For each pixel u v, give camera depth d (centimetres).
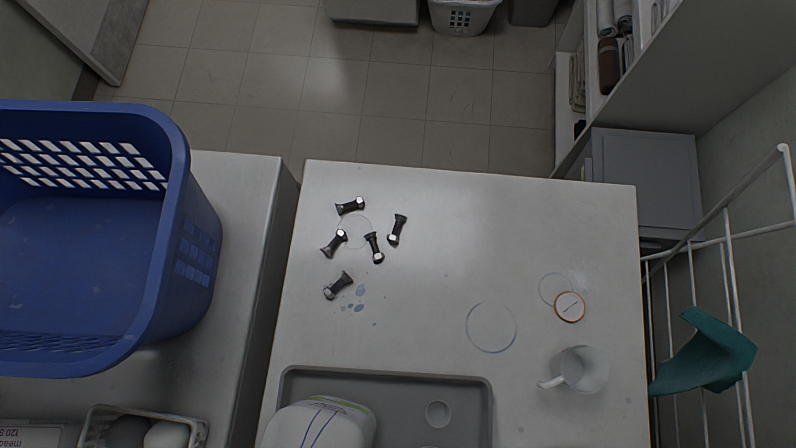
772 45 104.9
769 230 93.0
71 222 86.8
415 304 81.8
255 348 85.5
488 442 71.7
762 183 117.3
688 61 112.8
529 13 208.3
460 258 84.2
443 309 81.4
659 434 154.9
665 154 138.0
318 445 52.4
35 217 87.2
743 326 119.7
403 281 83.0
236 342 80.2
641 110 135.3
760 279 115.1
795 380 101.9
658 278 165.1
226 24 220.2
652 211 132.7
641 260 126.6
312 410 58.2
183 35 218.6
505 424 75.7
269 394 77.5
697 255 142.7
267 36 217.8
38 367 53.3
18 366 53.4
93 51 191.5
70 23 178.6
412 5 195.5
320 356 79.3
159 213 87.1
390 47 215.1
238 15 221.8
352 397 76.9
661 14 114.1
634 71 118.4
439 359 78.9
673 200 133.6
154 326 61.4
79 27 183.2
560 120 189.0
